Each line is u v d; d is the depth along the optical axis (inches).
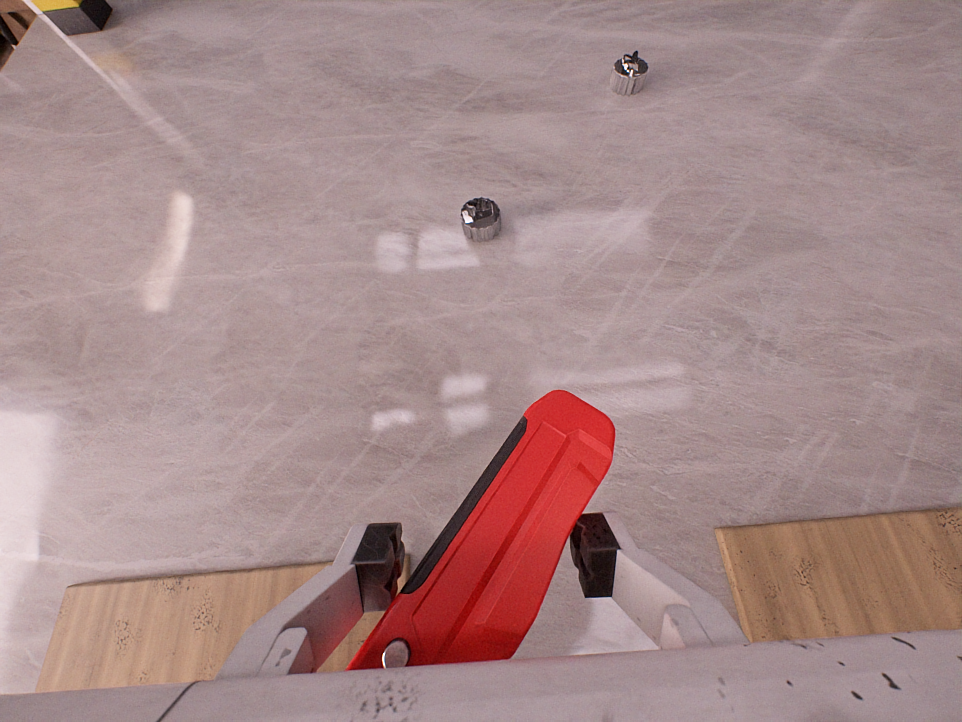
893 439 11.35
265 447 12.50
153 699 2.12
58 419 13.36
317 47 20.81
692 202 15.17
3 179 18.35
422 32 20.72
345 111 18.63
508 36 20.08
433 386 12.93
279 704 2.07
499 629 3.47
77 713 2.05
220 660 10.03
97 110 19.94
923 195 14.59
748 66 18.00
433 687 2.15
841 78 17.29
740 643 2.63
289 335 14.05
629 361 12.81
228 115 19.10
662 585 3.16
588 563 3.65
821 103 16.78
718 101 17.24
